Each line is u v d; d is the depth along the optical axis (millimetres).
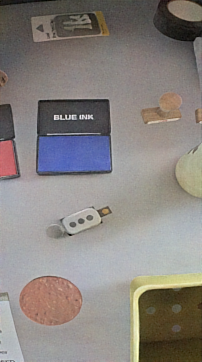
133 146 413
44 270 373
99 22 454
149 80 436
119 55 443
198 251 389
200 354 317
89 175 401
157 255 385
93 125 413
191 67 447
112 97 426
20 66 430
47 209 389
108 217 392
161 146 415
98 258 380
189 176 359
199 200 403
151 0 476
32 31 443
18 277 369
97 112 417
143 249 386
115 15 462
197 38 438
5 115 409
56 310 355
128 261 382
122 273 378
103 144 397
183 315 368
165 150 414
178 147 417
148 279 257
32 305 356
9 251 375
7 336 351
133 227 391
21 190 392
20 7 457
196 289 376
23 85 423
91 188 398
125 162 408
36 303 356
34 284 361
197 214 399
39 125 409
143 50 448
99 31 449
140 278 272
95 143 396
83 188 397
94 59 439
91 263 379
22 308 355
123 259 382
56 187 396
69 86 426
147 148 413
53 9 458
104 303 369
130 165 407
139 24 460
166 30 443
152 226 392
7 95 418
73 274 374
